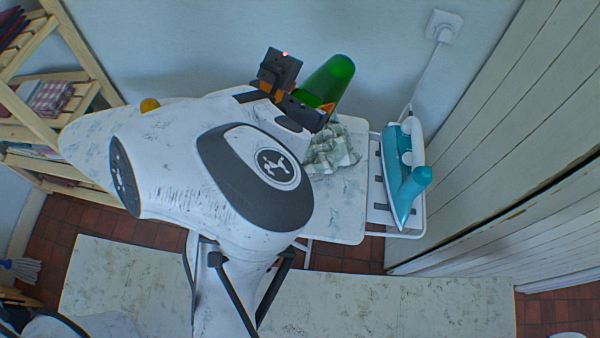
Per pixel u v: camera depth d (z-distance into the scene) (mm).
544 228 535
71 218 1520
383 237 1501
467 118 759
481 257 843
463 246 754
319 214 629
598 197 359
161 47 847
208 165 189
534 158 452
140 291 539
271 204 185
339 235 608
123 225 1512
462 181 760
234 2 670
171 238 1486
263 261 224
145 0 669
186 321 516
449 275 1206
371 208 658
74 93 882
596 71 280
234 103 253
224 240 201
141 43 833
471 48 648
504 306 519
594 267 808
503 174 559
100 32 783
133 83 1039
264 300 269
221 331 217
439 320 516
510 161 535
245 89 281
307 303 539
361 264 1435
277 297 544
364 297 544
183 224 197
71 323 340
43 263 1374
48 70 975
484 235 643
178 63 915
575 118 338
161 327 508
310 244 1457
